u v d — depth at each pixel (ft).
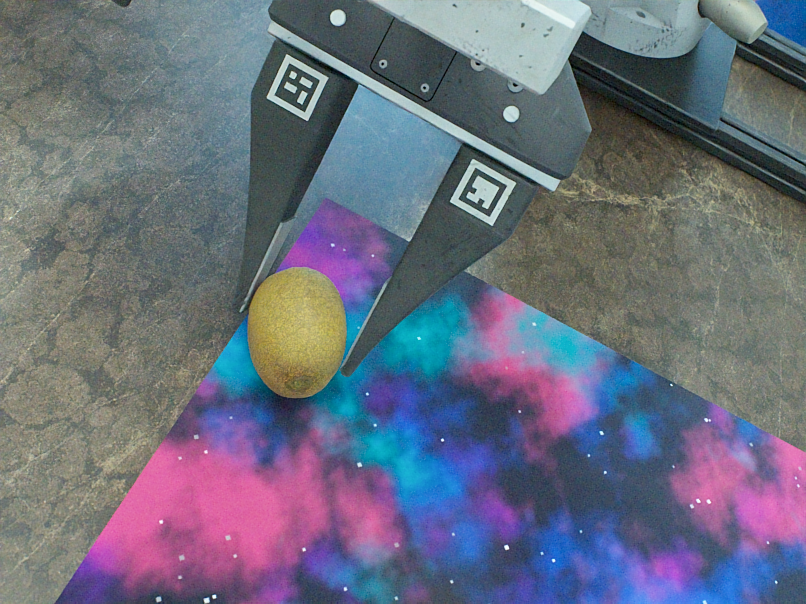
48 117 1.567
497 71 1.035
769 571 1.486
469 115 1.203
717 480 1.561
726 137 2.090
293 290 1.307
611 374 1.624
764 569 1.486
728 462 1.592
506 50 1.020
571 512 1.431
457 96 1.201
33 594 1.127
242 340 1.421
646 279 1.812
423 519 1.343
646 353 1.695
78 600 1.130
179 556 1.200
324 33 1.220
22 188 1.467
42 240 1.423
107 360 1.341
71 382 1.303
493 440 1.463
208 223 1.545
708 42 2.241
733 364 1.752
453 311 1.591
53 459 1.231
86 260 1.427
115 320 1.383
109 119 1.608
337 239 1.602
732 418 1.655
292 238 1.585
